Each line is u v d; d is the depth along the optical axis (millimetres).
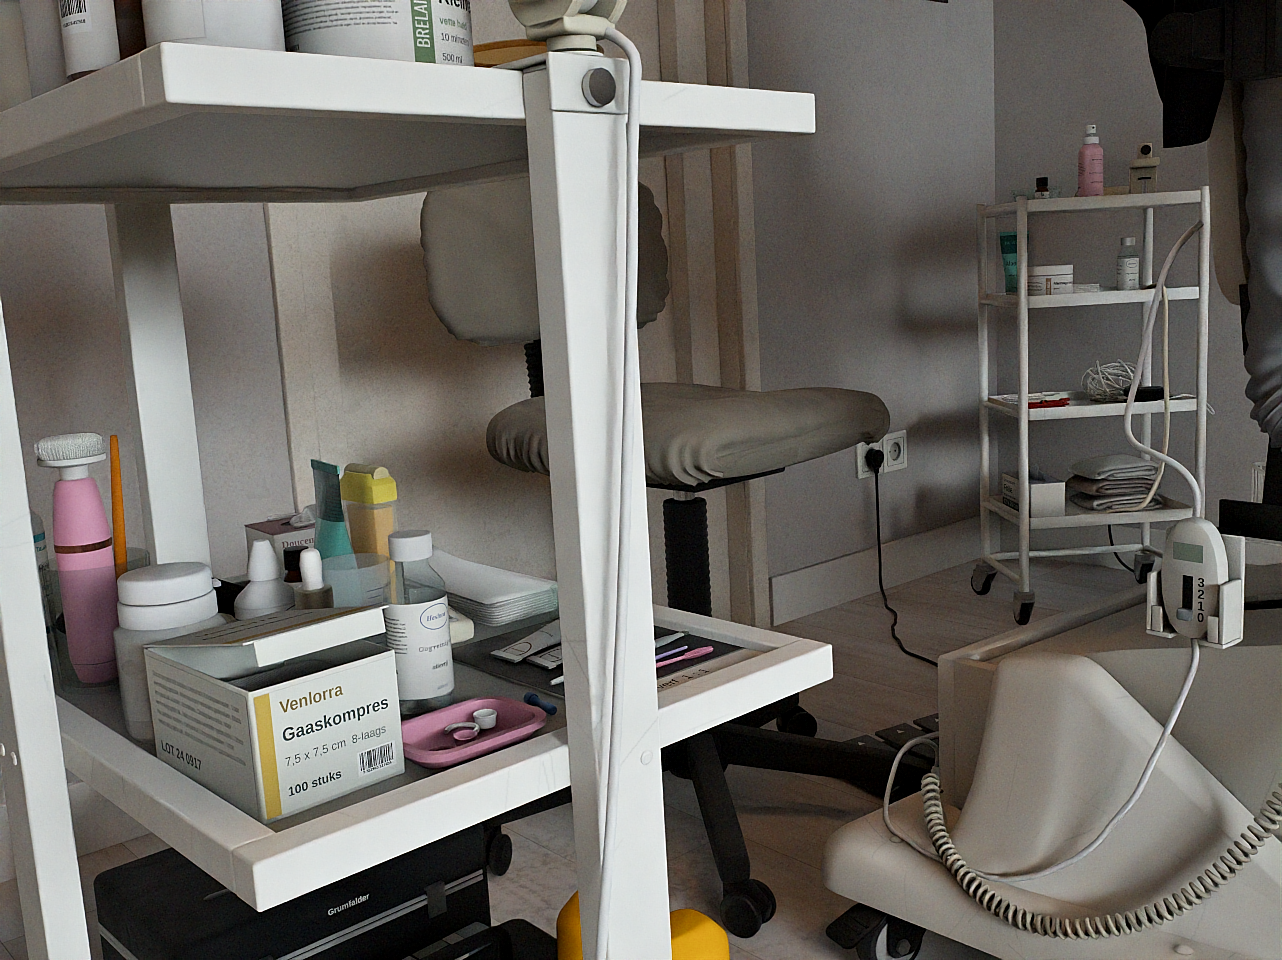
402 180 1131
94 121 590
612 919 710
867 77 2581
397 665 788
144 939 990
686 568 1585
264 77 556
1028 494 2374
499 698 777
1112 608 1491
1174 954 1047
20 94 847
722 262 2396
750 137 823
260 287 1762
